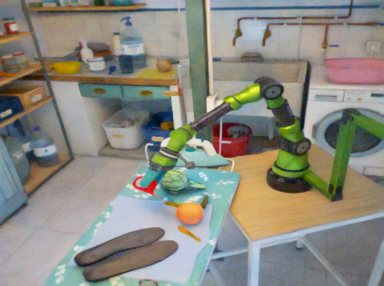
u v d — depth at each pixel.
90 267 1.063
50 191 2.878
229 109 1.192
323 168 1.581
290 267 2.080
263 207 1.359
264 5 2.823
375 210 1.315
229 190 1.402
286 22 2.842
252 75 3.034
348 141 1.140
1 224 2.535
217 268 2.098
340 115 2.544
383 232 2.300
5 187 2.470
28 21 2.611
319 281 1.983
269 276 2.029
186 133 1.205
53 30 3.371
